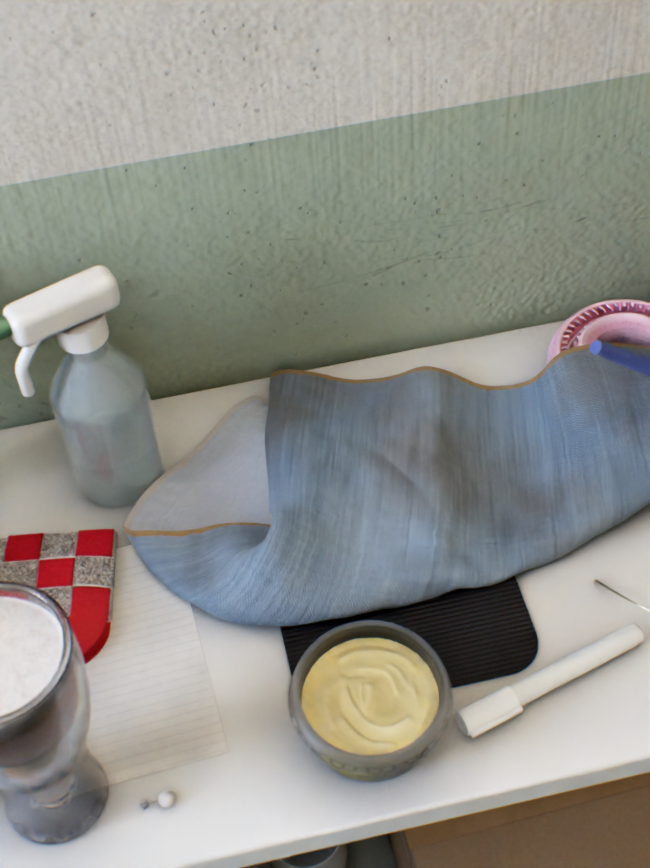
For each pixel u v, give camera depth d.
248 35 0.824
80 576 0.913
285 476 0.934
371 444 0.965
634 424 0.952
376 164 0.922
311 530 0.894
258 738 0.841
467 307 1.050
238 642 0.888
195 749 0.838
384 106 0.887
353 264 0.988
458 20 0.850
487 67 0.882
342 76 0.862
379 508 0.919
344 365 1.049
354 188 0.934
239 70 0.842
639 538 0.928
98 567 0.920
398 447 0.957
